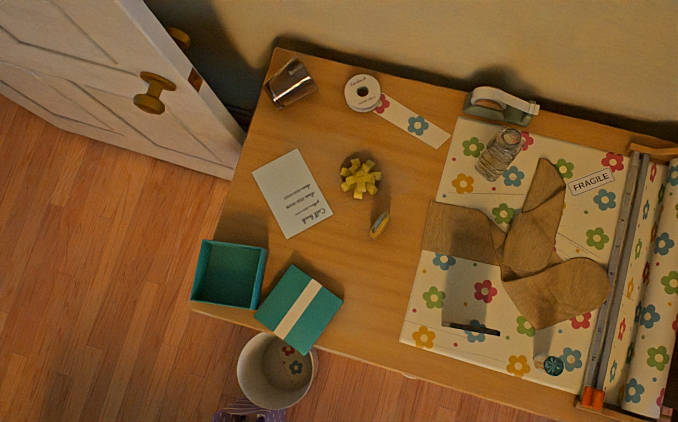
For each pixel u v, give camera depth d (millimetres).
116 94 1263
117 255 1924
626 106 1109
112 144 1976
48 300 1911
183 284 1890
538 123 1131
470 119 1142
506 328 1062
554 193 1099
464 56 1096
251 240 1127
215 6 1191
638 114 1126
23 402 1852
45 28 948
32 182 1995
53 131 2026
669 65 928
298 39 1230
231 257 1121
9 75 1412
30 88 1488
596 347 1029
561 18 891
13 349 1888
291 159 1150
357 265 1103
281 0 1087
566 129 1125
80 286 1913
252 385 1652
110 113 1461
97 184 1977
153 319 1875
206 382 1825
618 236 1063
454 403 1761
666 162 1099
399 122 1151
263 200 1141
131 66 994
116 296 1898
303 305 1073
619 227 1066
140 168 1977
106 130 1761
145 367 1847
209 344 1847
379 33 1102
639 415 978
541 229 1079
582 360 1042
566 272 1070
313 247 1115
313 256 1112
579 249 1080
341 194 1132
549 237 1074
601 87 1065
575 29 909
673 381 1104
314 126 1163
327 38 1186
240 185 1150
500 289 1076
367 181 1104
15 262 1944
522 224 1077
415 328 1073
